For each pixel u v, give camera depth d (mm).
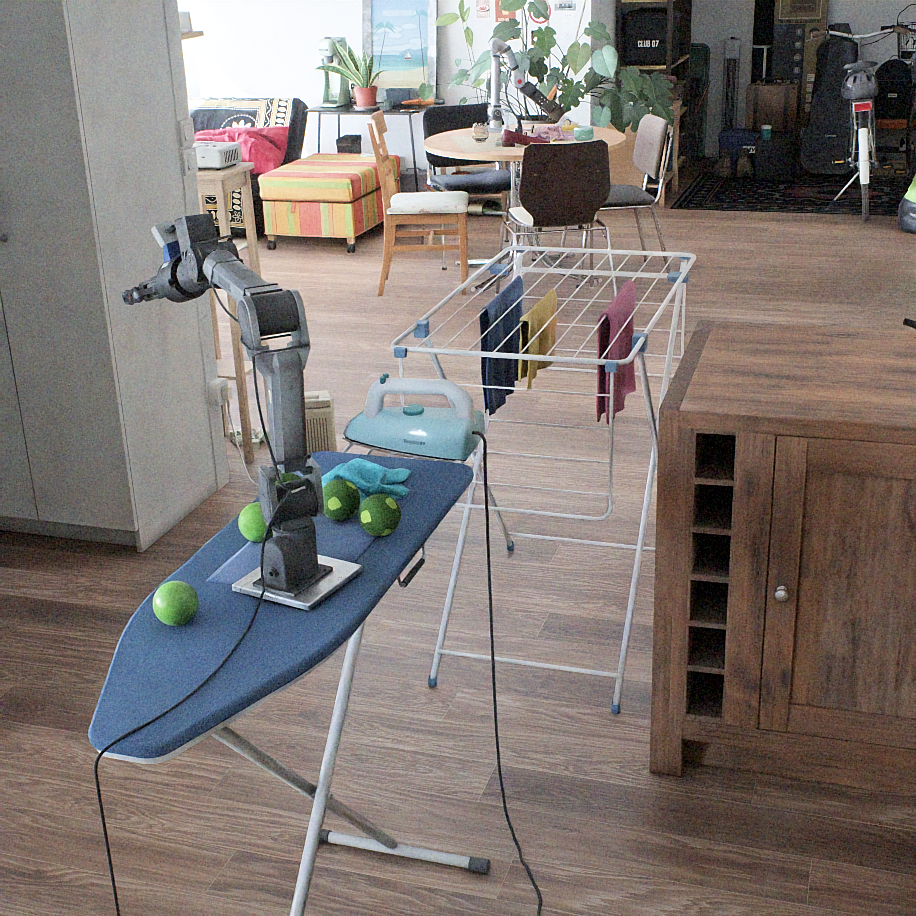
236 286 1910
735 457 2621
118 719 1671
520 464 4664
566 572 3878
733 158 9855
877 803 2826
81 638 3606
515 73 7038
